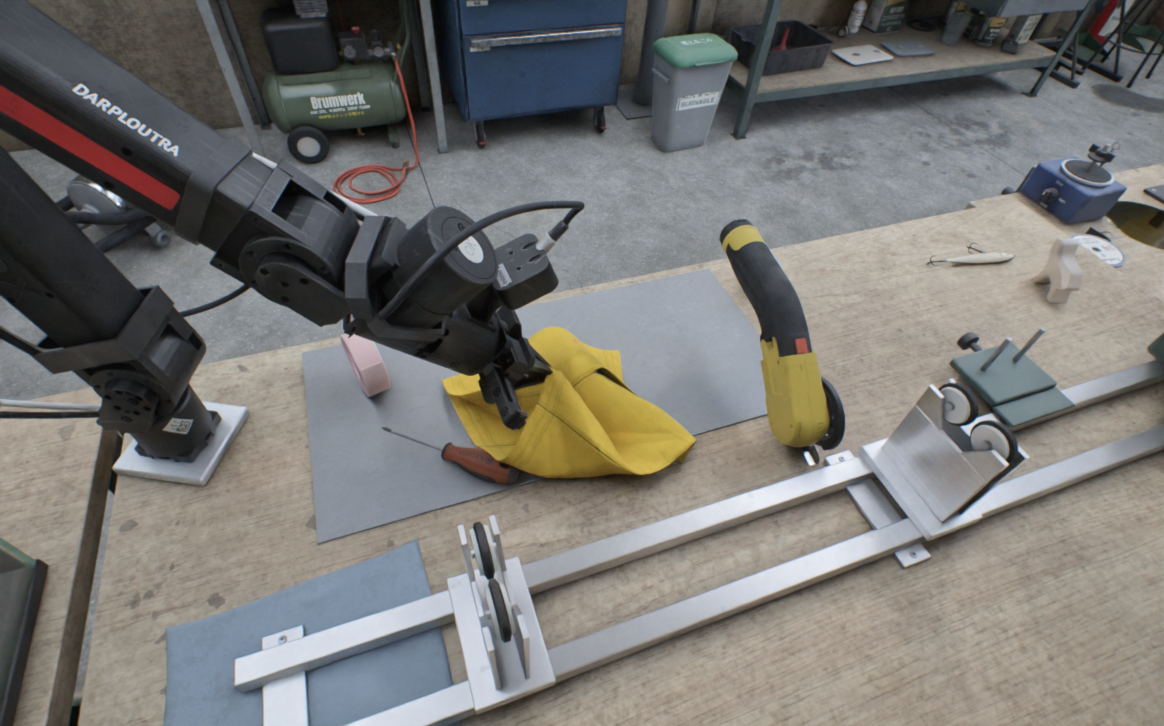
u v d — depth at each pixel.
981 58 2.918
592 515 0.552
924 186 2.498
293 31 2.065
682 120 2.468
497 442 0.591
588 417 0.545
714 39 2.354
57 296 0.404
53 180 2.209
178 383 0.486
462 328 0.458
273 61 2.123
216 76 2.369
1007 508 0.573
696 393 0.652
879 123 2.862
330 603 0.487
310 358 0.657
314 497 0.547
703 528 0.527
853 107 2.963
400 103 2.346
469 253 0.398
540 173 2.412
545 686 0.431
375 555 0.516
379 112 2.336
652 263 2.066
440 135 2.416
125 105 0.325
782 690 0.462
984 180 2.556
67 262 0.407
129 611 0.475
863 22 3.090
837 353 0.707
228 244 0.373
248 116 2.122
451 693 0.431
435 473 0.570
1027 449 0.627
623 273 2.022
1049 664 0.485
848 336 0.727
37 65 0.298
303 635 0.466
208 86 2.385
